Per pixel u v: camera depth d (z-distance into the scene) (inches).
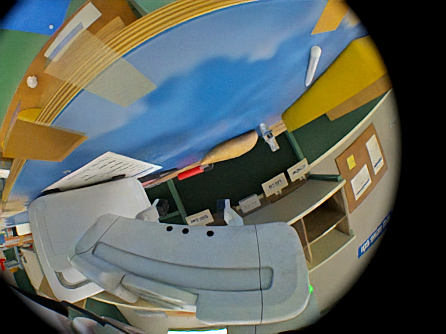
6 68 11.28
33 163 2.83
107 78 2.02
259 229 3.25
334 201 14.97
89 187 6.96
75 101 2.09
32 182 3.72
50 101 2.45
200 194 31.91
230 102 5.20
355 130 20.77
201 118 5.62
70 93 2.12
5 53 9.03
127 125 3.78
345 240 10.82
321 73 5.56
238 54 2.65
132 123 3.81
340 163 21.63
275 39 2.33
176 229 4.04
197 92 3.68
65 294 3.32
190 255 3.03
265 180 28.19
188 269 2.69
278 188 23.90
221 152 13.12
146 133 4.82
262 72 3.75
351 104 14.31
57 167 3.87
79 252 2.94
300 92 7.99
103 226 4.43
